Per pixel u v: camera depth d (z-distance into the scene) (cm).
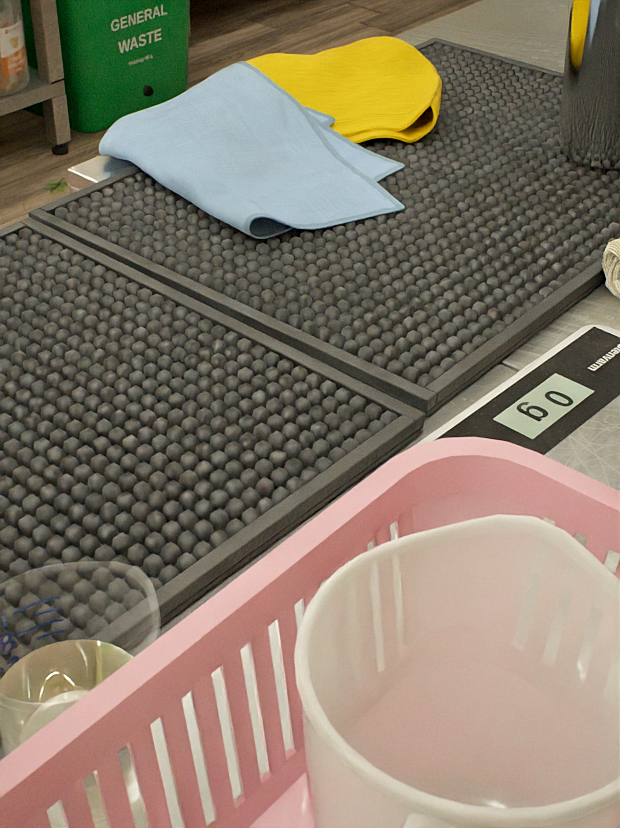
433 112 82.0
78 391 58.3
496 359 62.4
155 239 71.7
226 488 52.9
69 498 51.9
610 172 79.3
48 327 62.9
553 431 54.9
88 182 80.1
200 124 80.3
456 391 60.1
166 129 80.3
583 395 57.2
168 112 82.7
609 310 67.1
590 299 68.1
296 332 62.8
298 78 87.7
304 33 341.7
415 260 69.3
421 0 367.5
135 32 278.3
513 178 78.6
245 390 58.6
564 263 69.6
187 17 289.2
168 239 71.0
